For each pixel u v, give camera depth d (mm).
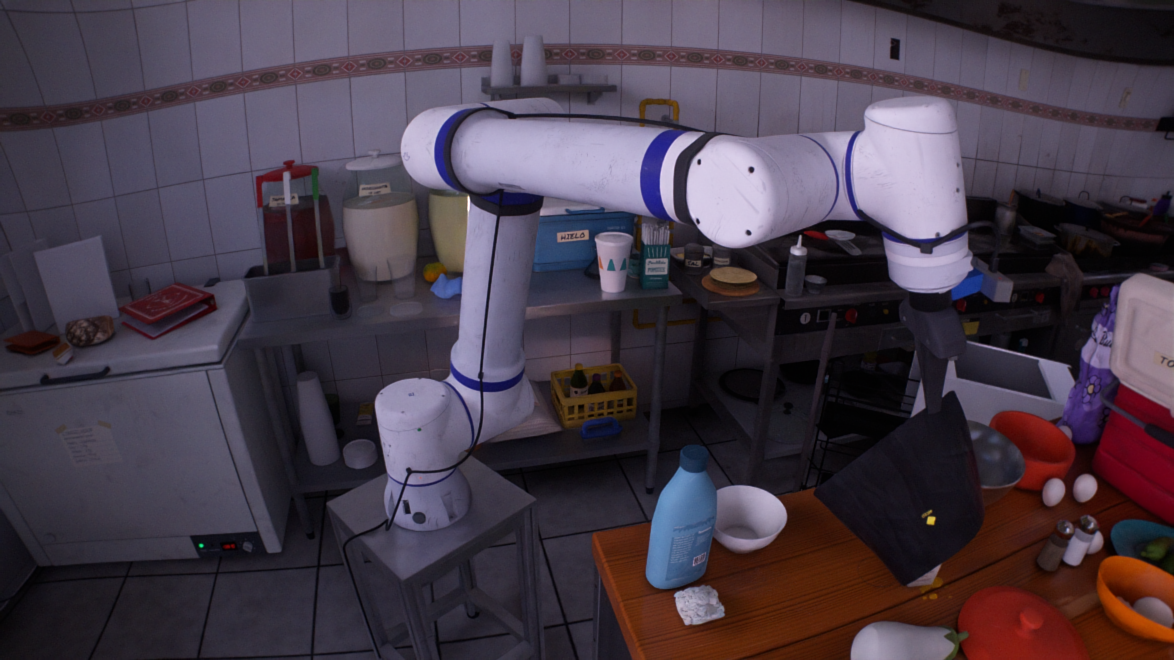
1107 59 2694
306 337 1797
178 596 1828
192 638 1679
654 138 630
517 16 2079
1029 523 866
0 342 1684
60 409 1588
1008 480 895
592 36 2175
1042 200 2677
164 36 1757
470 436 1325
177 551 1923
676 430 2844
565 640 1815
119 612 1719
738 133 2481
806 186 559
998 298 596
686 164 575
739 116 2448
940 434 712
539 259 2189
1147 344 770
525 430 2335
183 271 2158
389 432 1238
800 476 1838
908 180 556
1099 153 3042
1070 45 2642
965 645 658
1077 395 1016
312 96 2023
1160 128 3049
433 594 1967
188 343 1669
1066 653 613
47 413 1580
